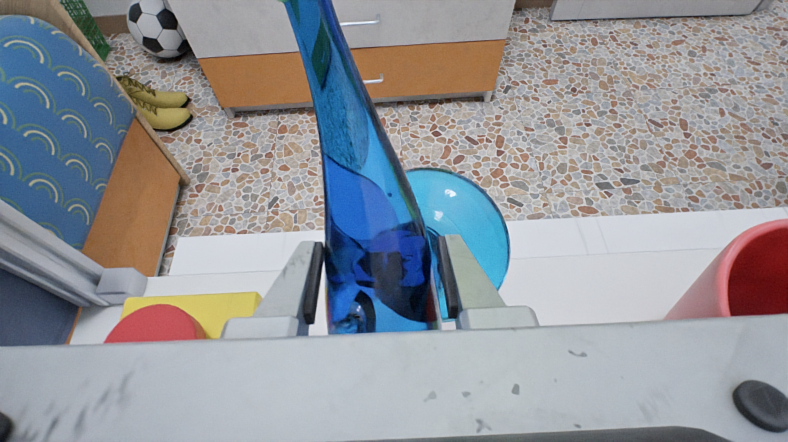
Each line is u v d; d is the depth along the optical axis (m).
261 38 1.104
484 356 0.055
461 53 1.187
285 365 0.055
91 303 0.254
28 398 0.053
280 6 1.031
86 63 0.783
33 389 0.054
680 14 1.594
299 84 1.245
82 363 0.057
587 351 0.055
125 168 0.925
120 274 0.246
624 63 1.471
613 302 0.248
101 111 0.808
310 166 1.253
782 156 1.233
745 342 0.056
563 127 1.314
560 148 1.268
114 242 0.871
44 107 0.692
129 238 0.923
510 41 1.551
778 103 1.351
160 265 1.087
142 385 0.054
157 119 1.307
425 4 1.052
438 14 1.078
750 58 1.473
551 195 1.176
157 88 1.458
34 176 0.653
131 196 0.940
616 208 1.148
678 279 0.255
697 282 0.173
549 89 1.408
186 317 0.167
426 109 1.370
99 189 0.787
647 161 1.234
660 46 1.518
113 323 0.248
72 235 0.713
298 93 1.275
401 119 1.348
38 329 0.224
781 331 0.057
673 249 0.269
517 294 0.252
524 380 0.053
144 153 1.003
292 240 0.279
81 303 0.248
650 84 1.411
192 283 0.261
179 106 1.382
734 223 0.278
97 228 0.822
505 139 1.292
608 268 0.260
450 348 0.057
